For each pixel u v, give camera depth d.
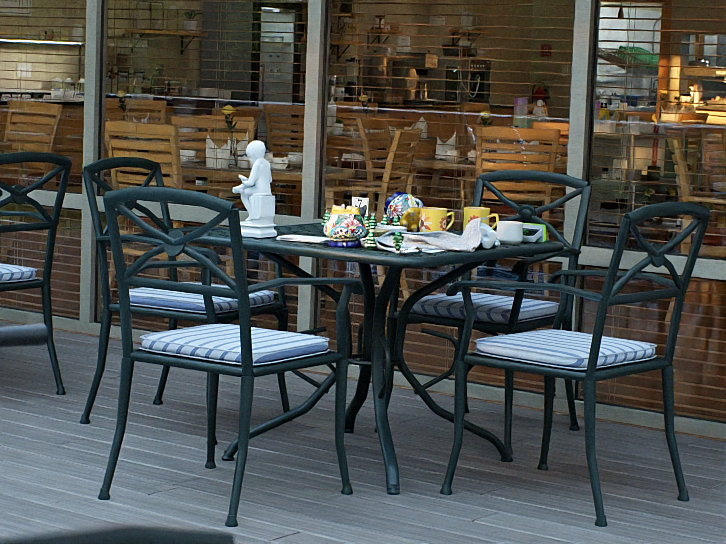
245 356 5.061
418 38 19.251
